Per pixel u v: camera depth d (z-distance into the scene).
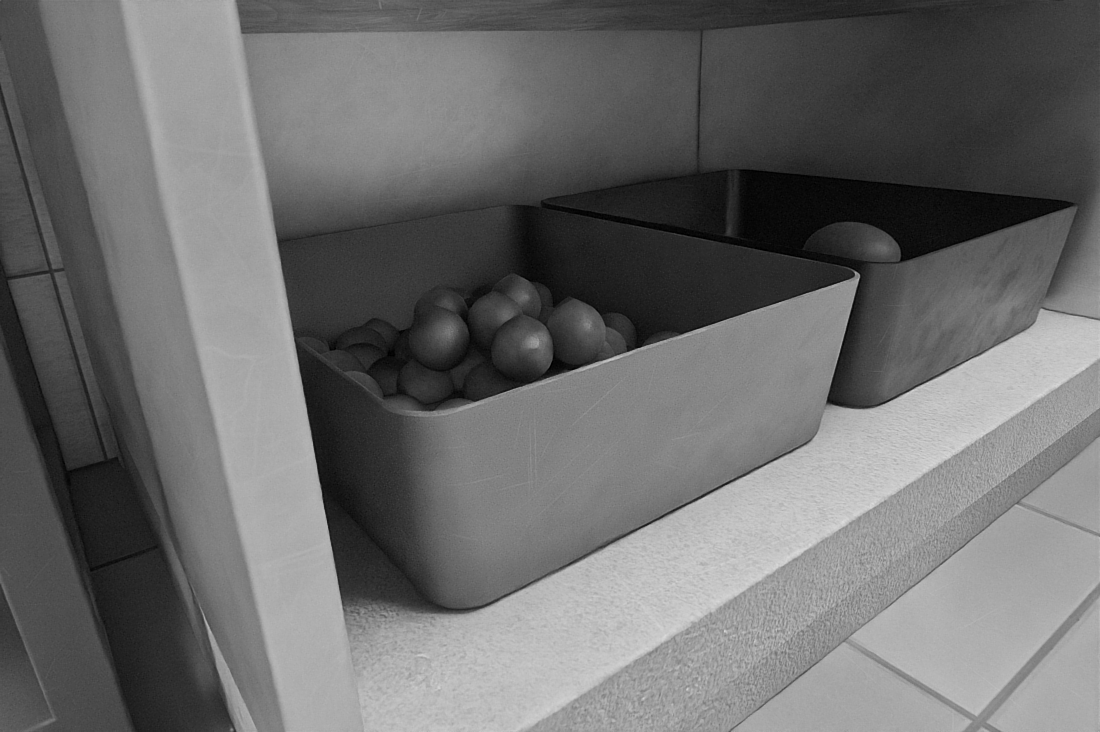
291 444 0.203
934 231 0.795
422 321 0.522
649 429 0.397
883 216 0.838
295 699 0.227
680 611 0.364
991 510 0.576
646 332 0.665
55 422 0.713
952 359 0.619
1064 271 0.742
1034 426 0.584
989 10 0.737
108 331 0.411
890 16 0.817
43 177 0.573
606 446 0.380
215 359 0.185
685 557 0.404
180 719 0.438
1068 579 0.521
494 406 0.323
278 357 0.194
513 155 0.902
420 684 0.327
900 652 0.465
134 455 0.505
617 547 0.416
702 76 1.048
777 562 0.397
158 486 0.398
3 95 0.621
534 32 0.873
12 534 0.327
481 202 0.893
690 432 0.422
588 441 0.370
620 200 0.884
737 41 0.986
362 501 0.408
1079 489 0.628
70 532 0.514
